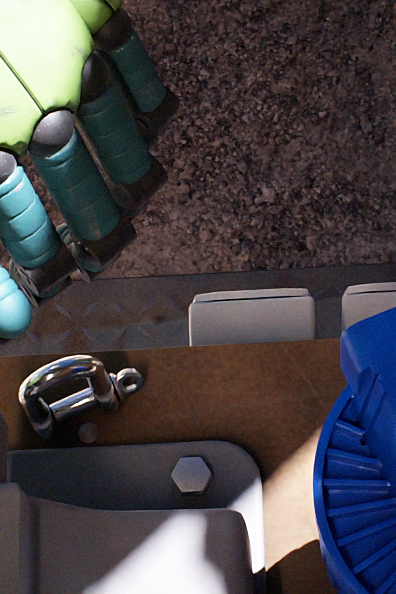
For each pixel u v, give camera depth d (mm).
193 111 1820
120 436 740
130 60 524
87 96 510
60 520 630
